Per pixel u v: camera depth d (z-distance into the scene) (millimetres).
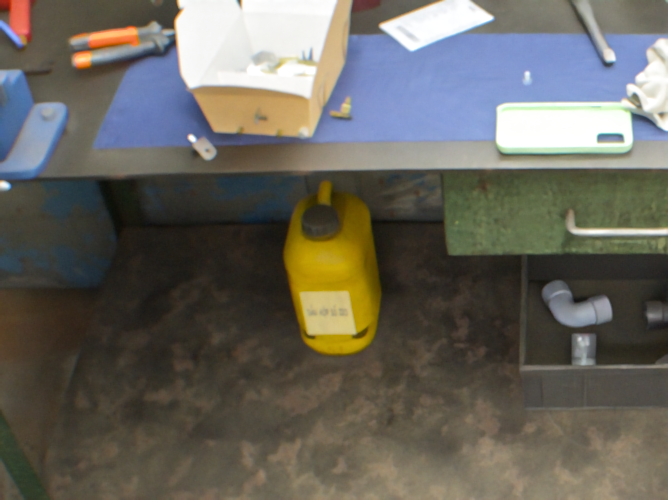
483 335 2028
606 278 2110
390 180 2180
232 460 1813
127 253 2118
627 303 2077
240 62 1364
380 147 1294
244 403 1893
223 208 2198
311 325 1894
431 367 1972
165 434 1838
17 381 2143
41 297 2299
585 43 1455
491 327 2042
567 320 2000
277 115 1270
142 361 1940
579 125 1326
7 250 2230
